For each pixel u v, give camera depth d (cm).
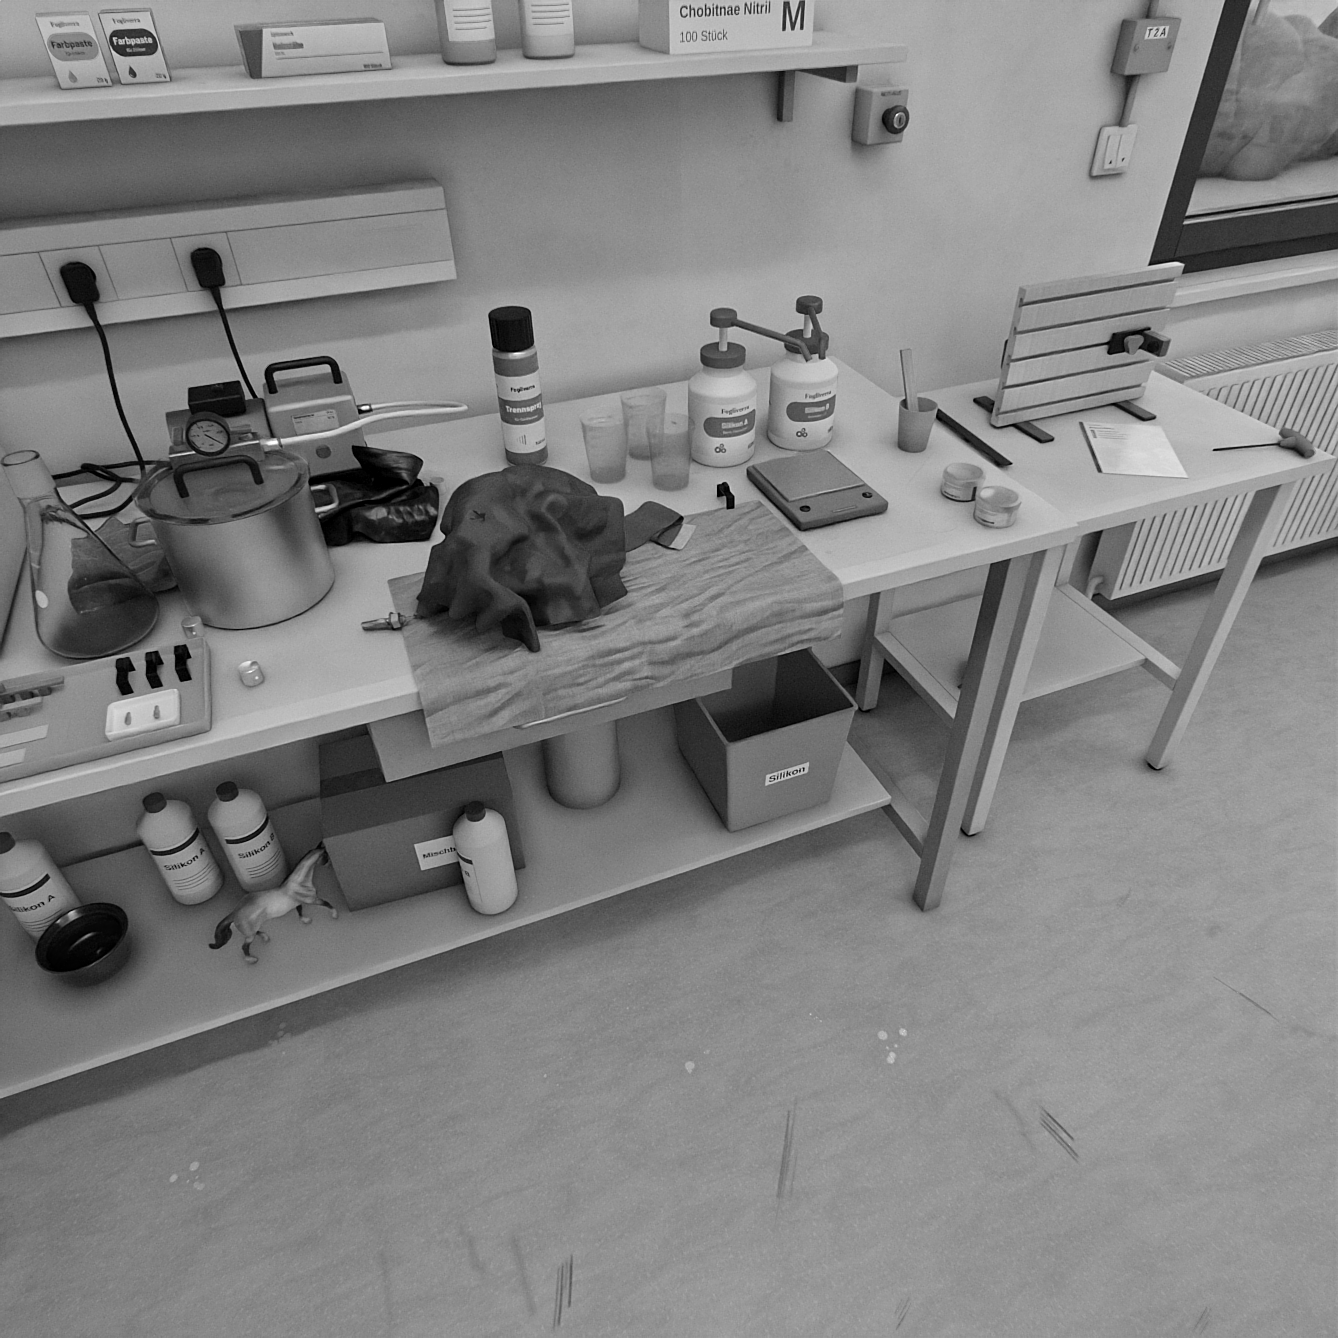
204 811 192.2
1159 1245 141.6
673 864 176.4
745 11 127.1
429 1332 134.1
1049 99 170.6
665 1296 137.2
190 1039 169.5
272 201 130.2
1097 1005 172.5
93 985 155.8
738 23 127.7
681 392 168.2
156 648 108.6
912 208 173.0
